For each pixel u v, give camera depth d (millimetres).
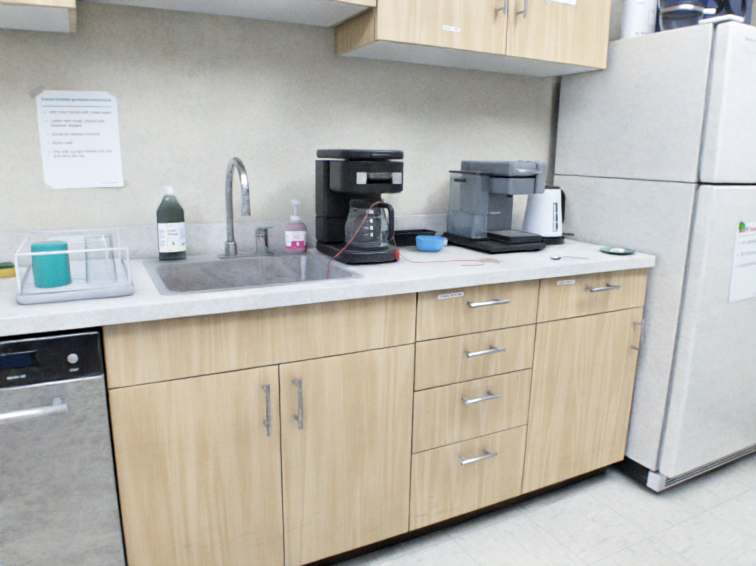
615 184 2158
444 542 1858
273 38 1844
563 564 1755
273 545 1539
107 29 1622
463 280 1620
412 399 1654
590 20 2025
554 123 2452
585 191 2293
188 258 1770
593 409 2039
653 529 1923
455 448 1769
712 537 1875
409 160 2164
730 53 1725
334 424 1550
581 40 2023
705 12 1955
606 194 2201
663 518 1983
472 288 1673
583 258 1907
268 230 1940
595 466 2113
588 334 1945
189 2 1607
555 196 2174
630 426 2187
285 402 1469
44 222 1649
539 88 2378
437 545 1843
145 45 1677
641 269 2006
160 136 1749
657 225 2011
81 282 1331
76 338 1189
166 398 1325
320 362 1492
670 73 1908
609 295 1954
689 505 2058
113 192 1719
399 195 2175
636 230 2092
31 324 1140
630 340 2057
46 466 1214
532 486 1972
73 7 1308
